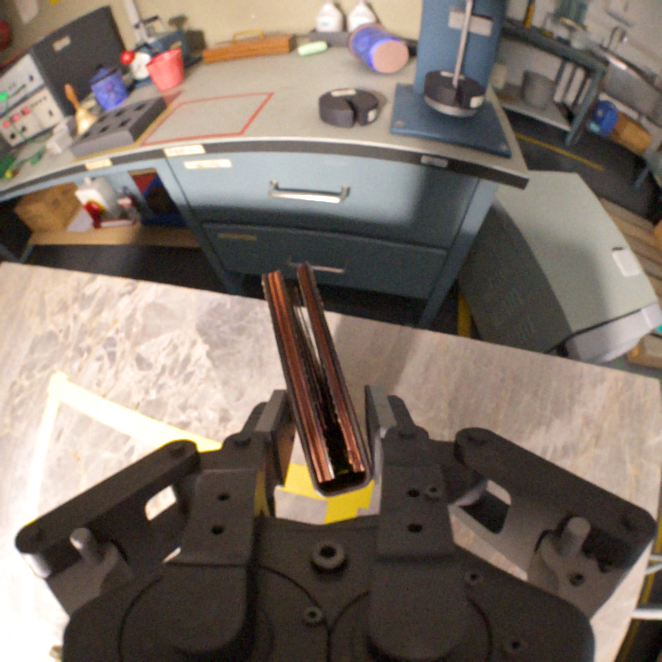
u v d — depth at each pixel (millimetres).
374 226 633
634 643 447
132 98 627
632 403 270
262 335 328
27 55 351
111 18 562
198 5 598
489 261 950
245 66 618
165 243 1146
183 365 318
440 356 310
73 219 1296
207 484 56
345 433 104
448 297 1215
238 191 601
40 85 477
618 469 242
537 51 1517
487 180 467
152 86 646
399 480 56
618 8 676
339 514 256
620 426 262
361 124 440
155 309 347
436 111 451
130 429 291
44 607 182
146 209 758
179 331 334
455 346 314
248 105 503
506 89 1805
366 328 326
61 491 258
